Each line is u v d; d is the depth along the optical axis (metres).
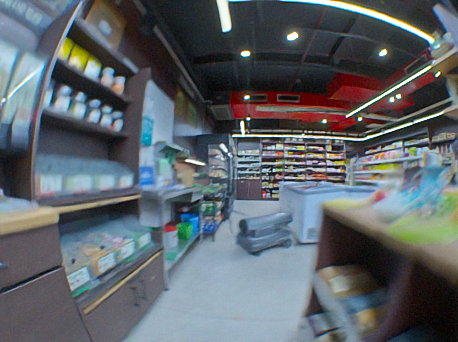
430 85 2.488
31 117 0.381
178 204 2.929
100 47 0.869
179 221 2.955
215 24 2.439
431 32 1.147
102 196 0.823
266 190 7.237
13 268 0.231
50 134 0.746
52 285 0.351
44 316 0.272
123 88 1.219
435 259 0.160
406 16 1.087
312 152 6.985
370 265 0.731
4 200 0.384
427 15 0.909
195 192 2.137
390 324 0.244
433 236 0.204
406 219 0.364
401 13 1.208
